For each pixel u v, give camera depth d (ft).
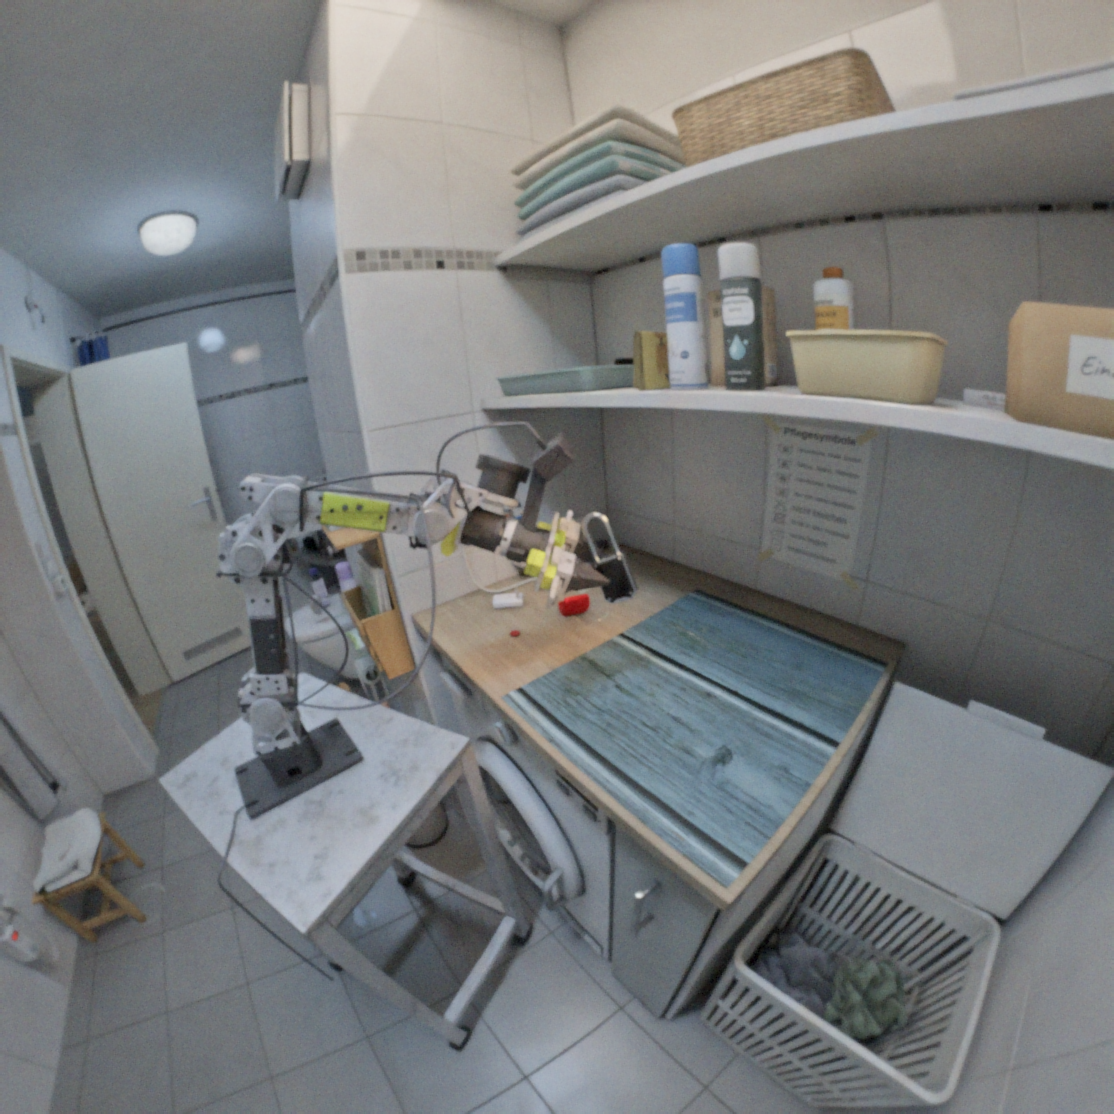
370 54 1.835
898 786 1.865
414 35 1.915
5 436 2.989
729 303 1.622
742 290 1.563
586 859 2.393
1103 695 1.191
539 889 3.738
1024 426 0.788
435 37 1.999
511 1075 2.022
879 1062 0.893
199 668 7.657
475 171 2.631
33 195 2.178
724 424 2.979
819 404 1.331
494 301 3.070
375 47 1.825
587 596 2.997
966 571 1.849
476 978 2.438
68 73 1.252
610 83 2.464
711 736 1.905
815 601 2.768
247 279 8.044
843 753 1.640
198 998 2.215
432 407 3.034
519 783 2.681
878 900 1.882
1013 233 1.088
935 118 0.717
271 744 1.778
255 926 3.111
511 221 2.934
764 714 1.973
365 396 2.729
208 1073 1.619
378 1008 2.522
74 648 3.962
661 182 1.694
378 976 1.500
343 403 3.092
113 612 6.254
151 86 1.803
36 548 3.503
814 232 1.943
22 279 3.165
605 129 1.894
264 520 1.520
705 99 1.392
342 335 2.653
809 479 2.566
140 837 3.839
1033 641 1.546
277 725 1.768
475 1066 2.091
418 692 3.901
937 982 1.365
